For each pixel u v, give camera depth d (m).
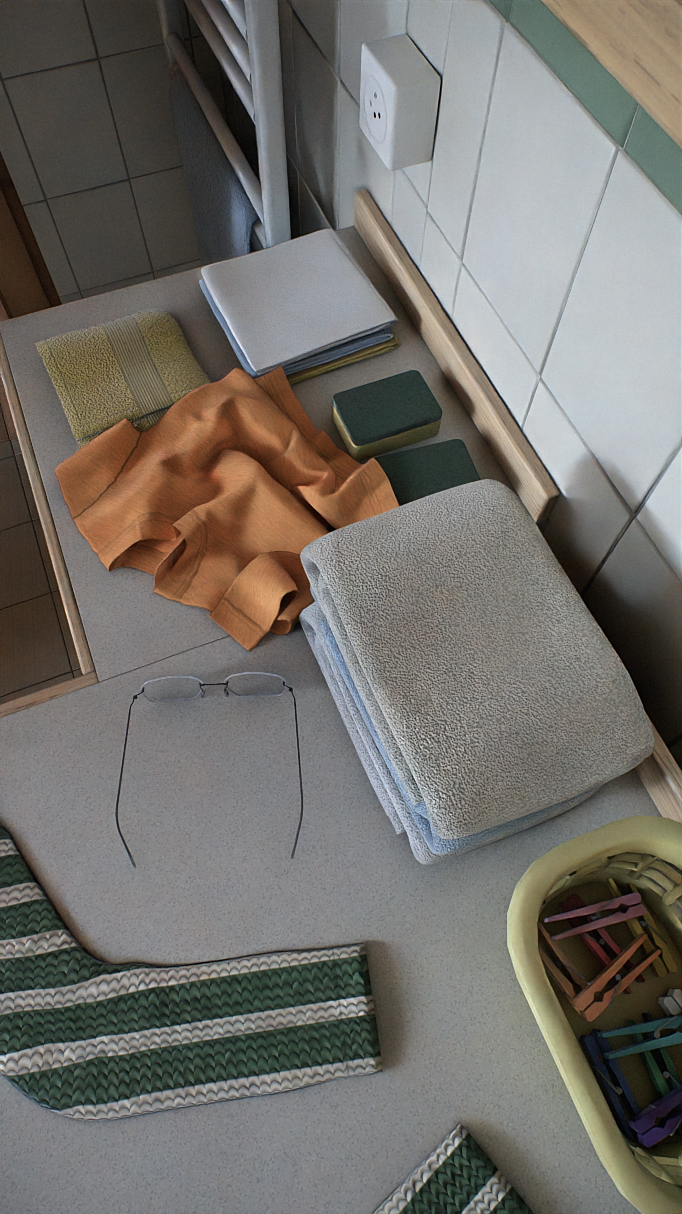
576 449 0.638
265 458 0.746
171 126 1.336
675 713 0.632
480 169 0.631
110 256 1.503
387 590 0.519
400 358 0.812
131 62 1.227
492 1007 0.542
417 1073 0.524
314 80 0.908
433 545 0.533
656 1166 0.458
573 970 0.536
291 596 0.667
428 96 0.645
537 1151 0.505
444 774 0.474
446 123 0.657
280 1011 0.537
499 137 0.590
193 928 0.565
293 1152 0.504
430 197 0.731
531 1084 0.522
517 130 0.565
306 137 1.002
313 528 0.690
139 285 0.860
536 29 0.508
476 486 0.573
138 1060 0.524
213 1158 0.503
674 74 0.142
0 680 1.606
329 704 0.642
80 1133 0.509
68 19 1.146
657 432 0.531
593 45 0.159
